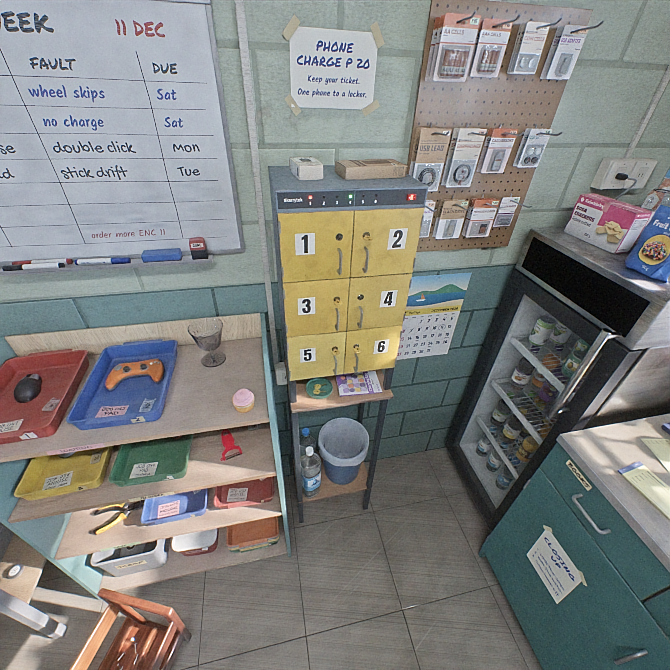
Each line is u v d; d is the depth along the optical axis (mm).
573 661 1048
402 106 885
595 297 938
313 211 746
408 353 1447
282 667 1242
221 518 1245
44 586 1416
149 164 835
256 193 928
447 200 1038
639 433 1009
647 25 890
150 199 882
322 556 1534
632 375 934
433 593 1435
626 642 869
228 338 1192
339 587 1442
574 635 1033
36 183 810
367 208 767
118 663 1173
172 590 1417
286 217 736
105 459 1068
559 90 922
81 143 782
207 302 1107
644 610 815
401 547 1573
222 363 1099
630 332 857
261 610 1373
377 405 1627
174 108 779
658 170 1165
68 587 1415
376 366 1080
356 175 788
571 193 1147
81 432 875
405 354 1447
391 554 1548
